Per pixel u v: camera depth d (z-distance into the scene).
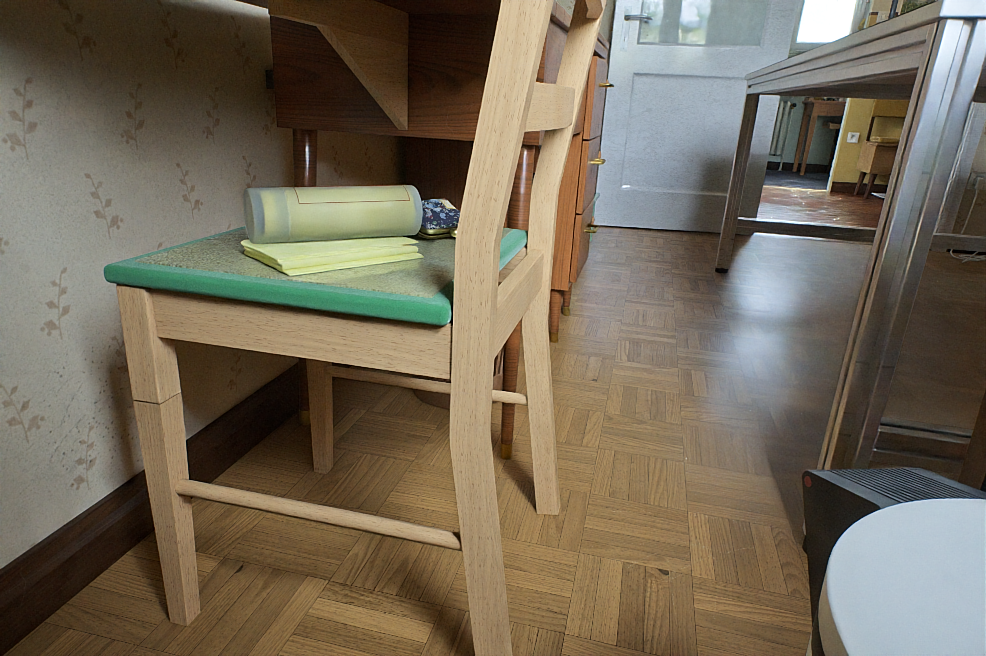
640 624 0.838
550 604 0.863
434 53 1.009
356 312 0.598
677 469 1.199
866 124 5.412
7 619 0.751
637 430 1.335
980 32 0.733
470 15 0.979
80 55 0.769
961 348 1.920
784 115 7.227
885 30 0.907
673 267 2.712
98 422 0.862
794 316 2.140
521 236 0.896
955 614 0.273
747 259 2.927
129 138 0.853
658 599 0.882
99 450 0.870
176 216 0.954
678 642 0.814
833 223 4.008
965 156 3.161
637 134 3.368
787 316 2.136
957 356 1.853
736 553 0.982
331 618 0.822
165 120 0.910
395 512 1.034
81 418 0.835
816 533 0.422
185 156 0.957
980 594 0.284
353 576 0.894
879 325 0.852
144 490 0.944
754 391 1.551
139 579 0.872
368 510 1.035
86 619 0.805
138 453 0.940
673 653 0.797
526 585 0.894
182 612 0.795
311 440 1.233
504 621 0.691
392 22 0.942
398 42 0.972
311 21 0.732
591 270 2.595
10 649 0.760
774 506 1.104
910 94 2.313
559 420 1.359
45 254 0.756
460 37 0.993
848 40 1.088
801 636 0.835
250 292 0.618
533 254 0.880
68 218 0.779
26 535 0.780
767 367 1.701
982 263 3.078
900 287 0.836
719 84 3.252
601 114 1.814
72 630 0.789
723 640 0.821
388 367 0.622
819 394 1.554
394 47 0.962
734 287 2.453
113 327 0.866
